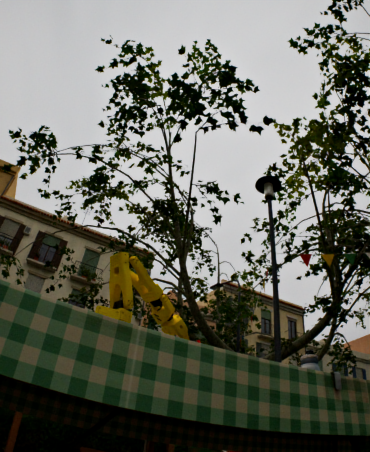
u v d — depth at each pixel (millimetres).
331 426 552
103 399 416
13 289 445
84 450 2088
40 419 4009
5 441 3588
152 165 7986
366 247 6783
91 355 444
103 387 426
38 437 3772
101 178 7686
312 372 610
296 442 1362
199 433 1212
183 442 1166
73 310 472
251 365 558
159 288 866
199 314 7100
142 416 1155
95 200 7868
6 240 19511
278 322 4850
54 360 415
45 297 463
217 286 12010
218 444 1221
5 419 3752
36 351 410
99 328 474
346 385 629
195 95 4488
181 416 449
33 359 402
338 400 596
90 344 453
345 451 1447
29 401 1013
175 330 864
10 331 410
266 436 1321
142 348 488
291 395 559
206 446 1196
